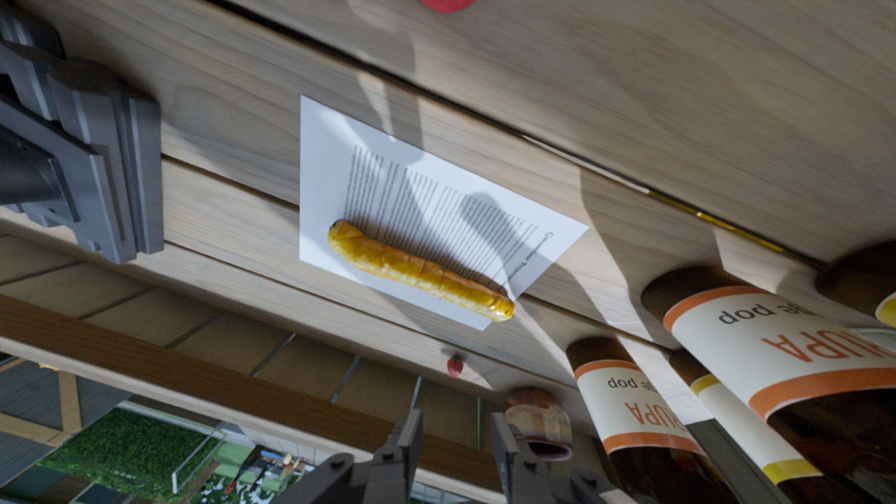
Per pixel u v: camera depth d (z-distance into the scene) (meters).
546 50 0.108
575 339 0.228
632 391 0.167
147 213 0.208
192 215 0.217
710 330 0.125
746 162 0.120
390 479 0.070
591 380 0.189
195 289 0.301
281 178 0.176
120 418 4.956
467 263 0.193
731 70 0.101
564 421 0.259
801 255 0.160
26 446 2.143
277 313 0.302
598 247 0.164
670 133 0.118
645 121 0.117
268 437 1.516
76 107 0.128
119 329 0.289
